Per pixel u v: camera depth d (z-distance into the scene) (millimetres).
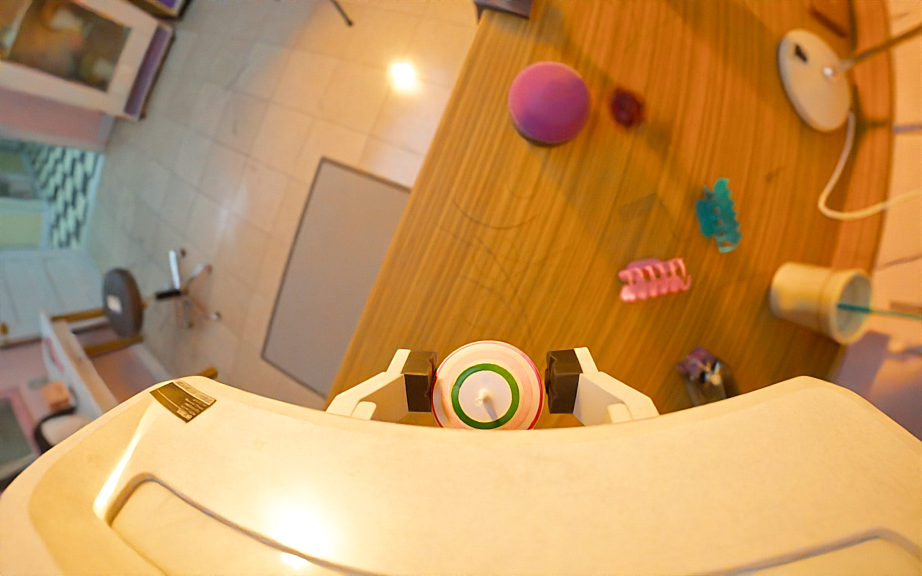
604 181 332
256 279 1475
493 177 367
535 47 363
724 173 286
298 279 1403
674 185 307
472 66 382
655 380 291
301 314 1387
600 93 338
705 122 297
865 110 186
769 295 251
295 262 1412
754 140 273
